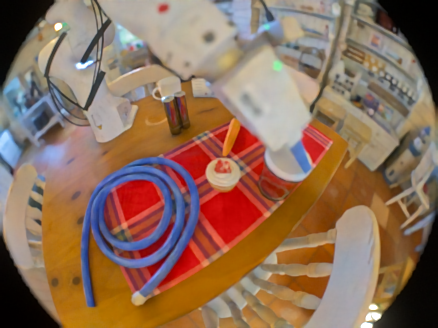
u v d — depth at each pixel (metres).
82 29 0.168
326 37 1.010
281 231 0.245
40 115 1.551
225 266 0.212
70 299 0.120
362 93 1.114
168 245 0.220
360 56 0.871
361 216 0.173
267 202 0.284
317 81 1.339
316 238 0.269
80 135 0.466
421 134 0.494
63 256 0.182
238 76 0.105
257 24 1.555
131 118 0.482
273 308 0.582
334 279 0.149
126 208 0.278
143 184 0.317
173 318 0.150
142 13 0.082
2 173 0.359
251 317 0.559
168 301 0.169
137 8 0.077
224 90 0.109
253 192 0.300
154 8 0.081
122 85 0.611
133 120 0.489
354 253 0.147
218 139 0.403
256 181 0.316
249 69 0.103
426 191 0.413
